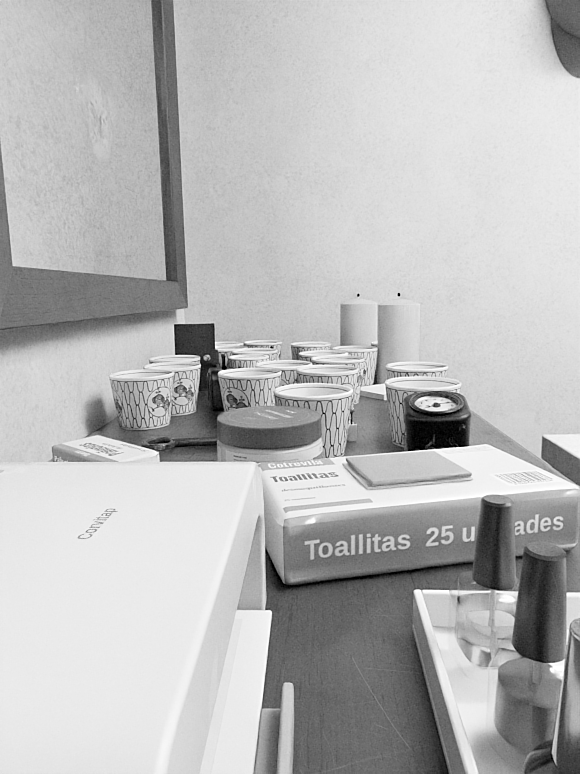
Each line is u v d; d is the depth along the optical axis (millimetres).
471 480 359
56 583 144
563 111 1173
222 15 1166
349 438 626
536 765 151
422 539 327
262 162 1213
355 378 713
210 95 1194
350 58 1171
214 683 136
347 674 244
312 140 1202
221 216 1235
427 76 1172
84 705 100
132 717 97
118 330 833
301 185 1218
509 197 1206
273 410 519
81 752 92
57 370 629
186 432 684
